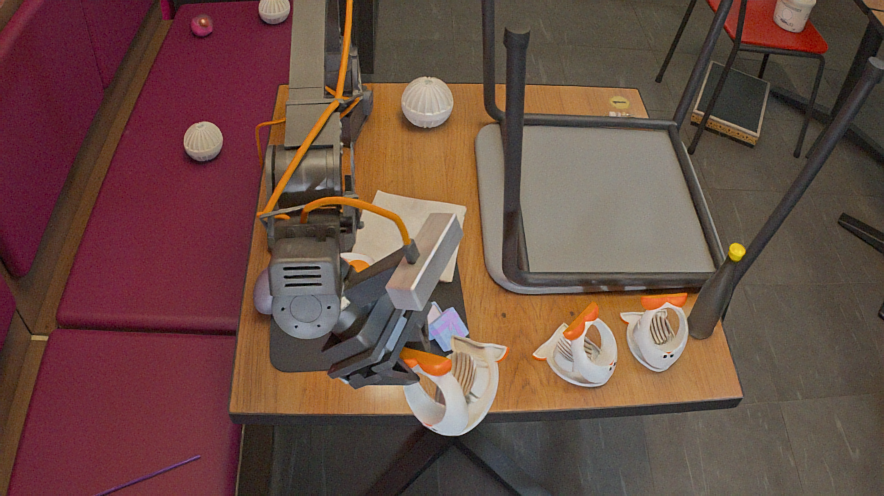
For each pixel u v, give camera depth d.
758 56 2.926
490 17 1.153
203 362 1.293
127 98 1.878
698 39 2.970
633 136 1.309
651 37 2.945
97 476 1.124
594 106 1.389
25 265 1.255
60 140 1.395
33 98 1.257
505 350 0.751
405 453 1.697
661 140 1.307
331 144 0.632
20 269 1.247
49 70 1.316
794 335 1.963
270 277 0.586
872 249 2.205
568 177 1.227
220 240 1.487
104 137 1.752
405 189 1.215
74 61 1.435
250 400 0.944
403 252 0.581
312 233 0.628
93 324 1.348
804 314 2.015
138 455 1.159
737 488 1.650
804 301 2.047
